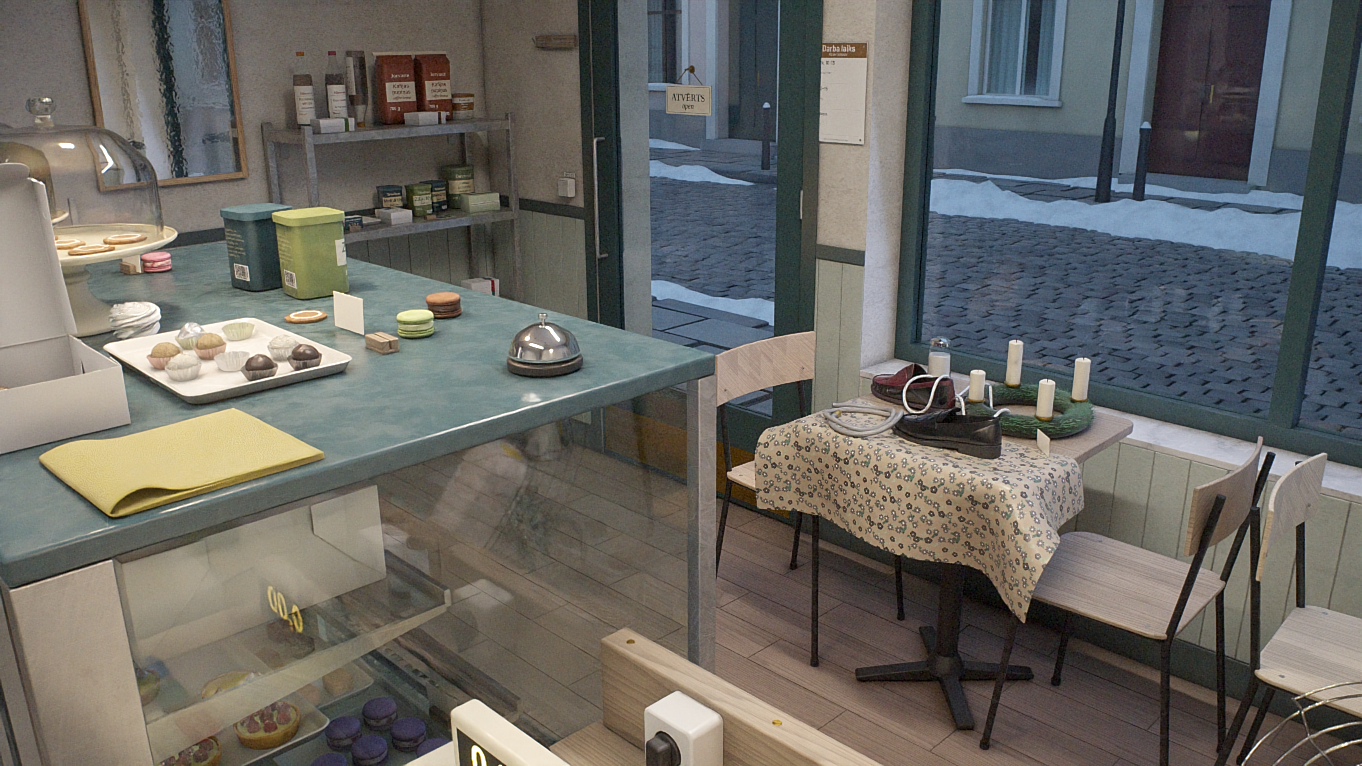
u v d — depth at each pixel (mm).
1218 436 2841
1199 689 2826
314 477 922
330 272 1547
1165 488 2800
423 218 4205
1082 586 2436
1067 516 2378
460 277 4683
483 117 4592
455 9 4384
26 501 857
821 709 2774
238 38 3798
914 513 2427
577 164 4233
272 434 982
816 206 3419
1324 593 2562
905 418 2582
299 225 1499
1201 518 2120
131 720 850
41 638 787
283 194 4045
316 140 3726
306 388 1139
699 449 1269
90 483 863
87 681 819
